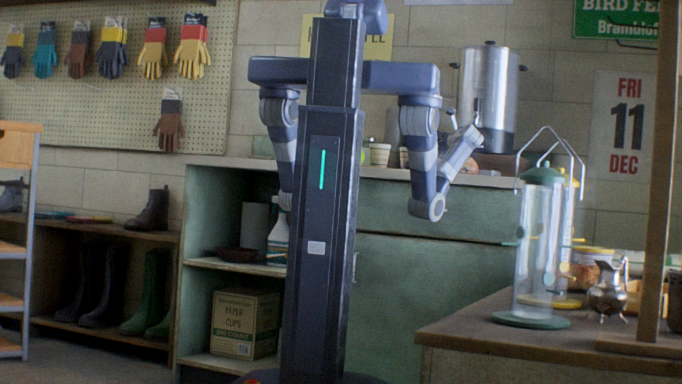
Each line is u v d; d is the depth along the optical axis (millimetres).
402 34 3418
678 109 2990
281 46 3631
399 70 2250
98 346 3728
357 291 2876
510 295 1975
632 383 1254
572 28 3145
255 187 3644
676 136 2992
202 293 3328
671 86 1294
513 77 3034
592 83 3117
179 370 3203
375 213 2856
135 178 3917
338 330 2188
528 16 3216
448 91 3339
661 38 1300
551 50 3180
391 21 3434
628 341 1303
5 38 4246
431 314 2773
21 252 3269
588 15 3121
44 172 4143
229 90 3716
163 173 3856
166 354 3710
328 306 2194
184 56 3673
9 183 3421
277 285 3595
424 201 2506
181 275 3176
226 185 3443
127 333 3539
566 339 1398
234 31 3712
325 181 2194
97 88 3943
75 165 4063
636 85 3049
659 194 1299
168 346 3431
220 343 3311
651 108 3026
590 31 3118
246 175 3596
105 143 3962
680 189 2983
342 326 2217
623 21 3069
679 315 1490
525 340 1366
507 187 2659
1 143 3169
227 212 3468
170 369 3433
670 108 1294
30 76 4166
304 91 3584
